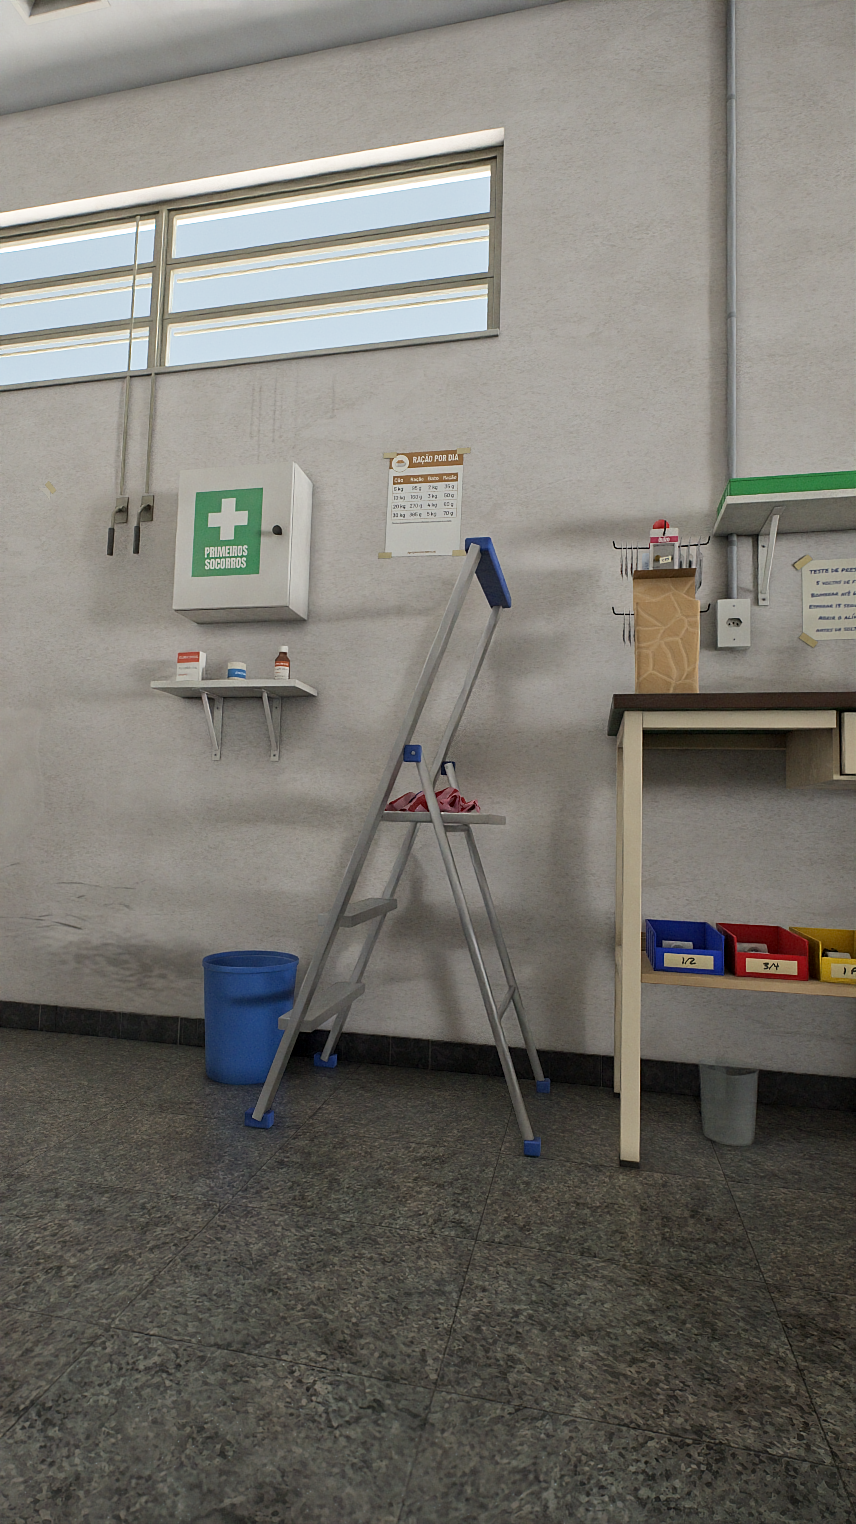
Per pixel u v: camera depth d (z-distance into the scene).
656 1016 1.839
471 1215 1.220
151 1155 1.403
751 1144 1.529
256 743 2.121
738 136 1.966
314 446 2.155
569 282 2.032
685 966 1.455
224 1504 0.695
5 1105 1.623
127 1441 0.761
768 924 1.802
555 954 1.902
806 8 1.954
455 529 2.044
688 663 1.465
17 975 2.225
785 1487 0.729
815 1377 0.878
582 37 2.079
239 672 2.037
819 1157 1.476
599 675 1.933
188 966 2.111
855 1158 1.476
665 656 1.475
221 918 2.102
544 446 2.011
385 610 2.070
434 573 2.049
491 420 2.048
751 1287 1.048
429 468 2.074
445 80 2.158
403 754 1.543
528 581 1.992
